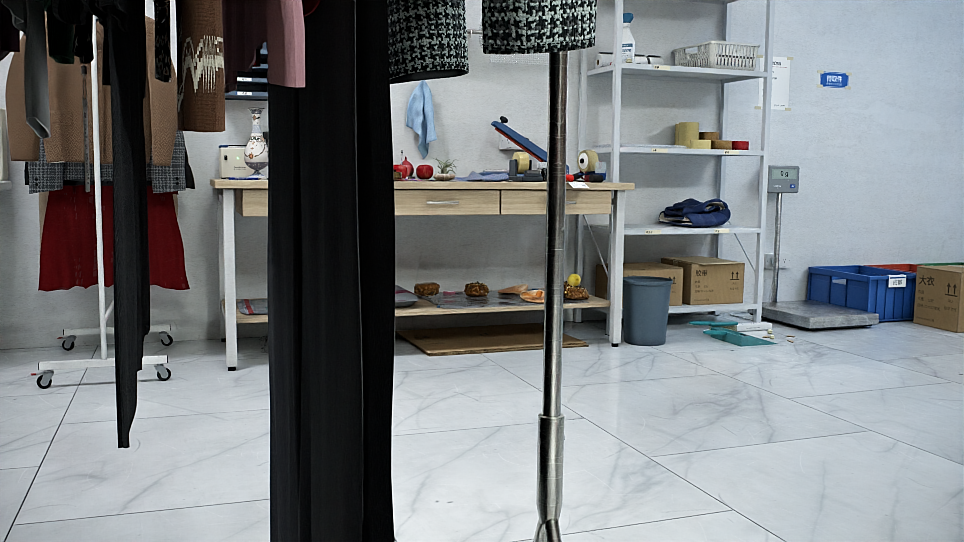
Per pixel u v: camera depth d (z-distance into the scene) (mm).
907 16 5111
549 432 858
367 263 590
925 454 2422
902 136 5195
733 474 2256
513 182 3625
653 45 4570
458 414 2798
